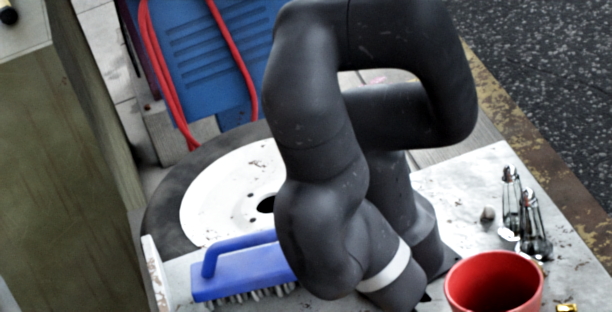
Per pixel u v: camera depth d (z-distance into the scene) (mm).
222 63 2094
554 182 2597
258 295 1487
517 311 1205
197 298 1472
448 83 1115
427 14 1047
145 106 3046
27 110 2169
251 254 1482
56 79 2134
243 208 1934
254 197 1946
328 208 1124
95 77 2864
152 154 3234
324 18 1080
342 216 1134
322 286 1203
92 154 2258
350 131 1104
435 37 1056
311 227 1128
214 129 3095
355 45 1073
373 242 1216
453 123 1188
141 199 2910
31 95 2148
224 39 2064
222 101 2152
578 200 2529
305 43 1068
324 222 1126
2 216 2325
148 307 2554
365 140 1268
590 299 1303
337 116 1071
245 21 2046
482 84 2955
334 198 1127
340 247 1154
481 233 1441
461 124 1196
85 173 2286
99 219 2368
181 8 2010
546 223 1415
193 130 3087
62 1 2691
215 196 1990
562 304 1311
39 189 2295
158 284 1488
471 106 1190
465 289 1300
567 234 1389
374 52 1071
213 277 1474
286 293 1481
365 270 1222
